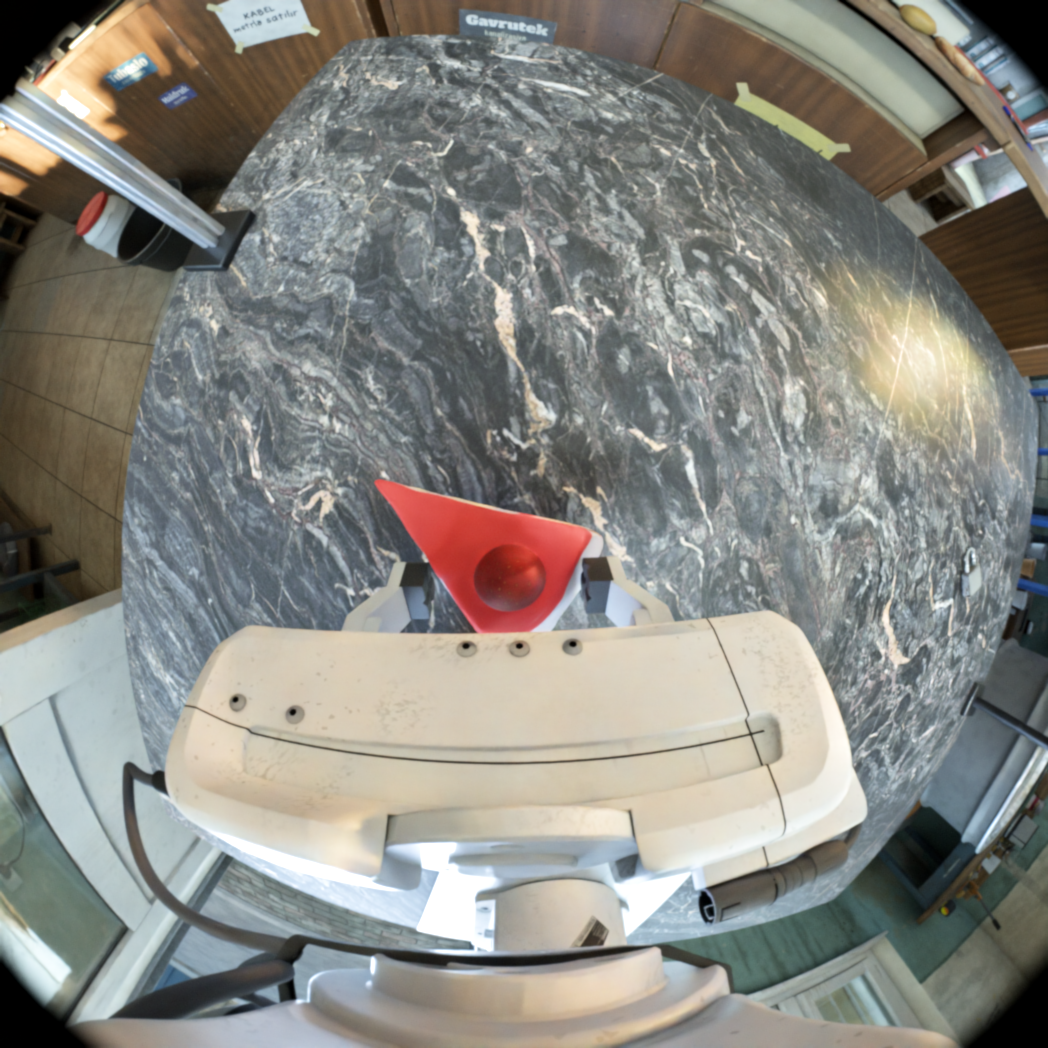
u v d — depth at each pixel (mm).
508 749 86
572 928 243
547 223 229
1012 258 278
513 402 247
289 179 210
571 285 237
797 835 65
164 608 257
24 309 698
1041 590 561
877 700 298
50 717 214
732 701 91
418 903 315
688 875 310
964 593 279
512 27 274
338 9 188
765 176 221
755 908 52
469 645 108
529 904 276
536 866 65
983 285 418
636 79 202
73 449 884
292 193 213
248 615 260
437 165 217
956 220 435
